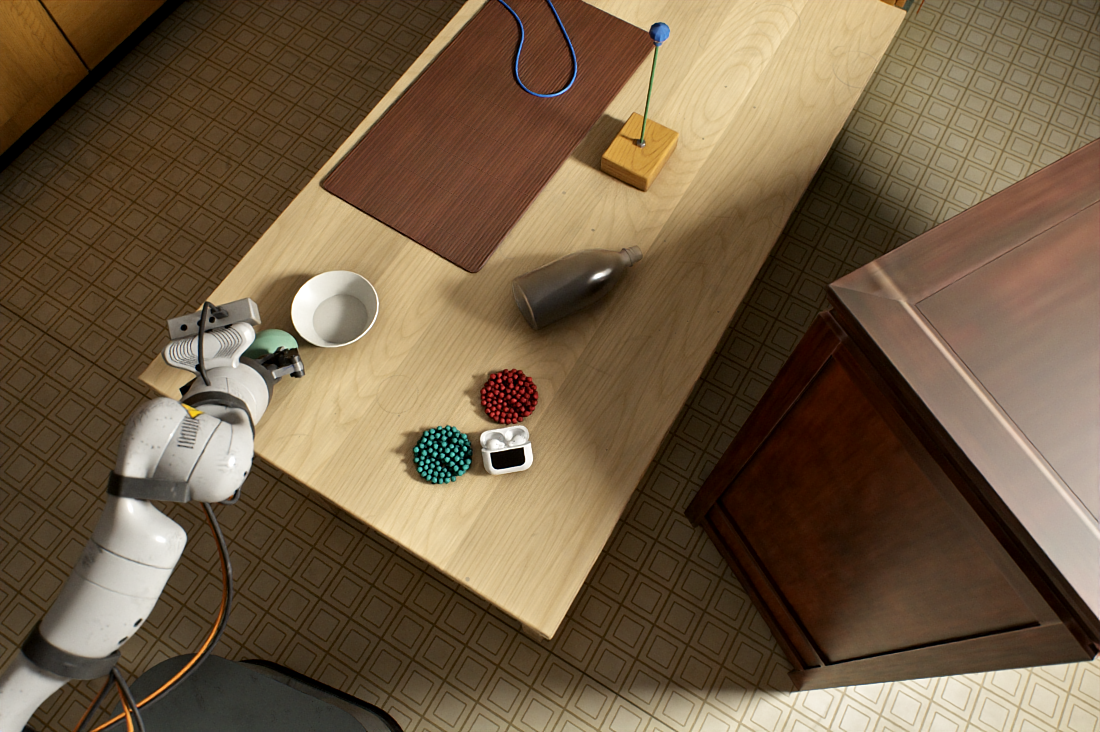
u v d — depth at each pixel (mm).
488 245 1146
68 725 1569
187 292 1953
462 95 1255
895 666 1139
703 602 1674
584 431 1040
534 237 1157
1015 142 2159
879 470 943
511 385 1045
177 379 1064
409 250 1146
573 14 1325
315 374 1069
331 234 1156
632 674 1617
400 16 2319
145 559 652
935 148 2148
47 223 2028
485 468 1001
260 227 2029
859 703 1599
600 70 1278
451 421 1044
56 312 1928
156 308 1935
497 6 1331
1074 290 832
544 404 1055
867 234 2038
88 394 1845
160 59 2246
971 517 810
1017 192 881
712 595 1680
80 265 1980
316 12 2322
